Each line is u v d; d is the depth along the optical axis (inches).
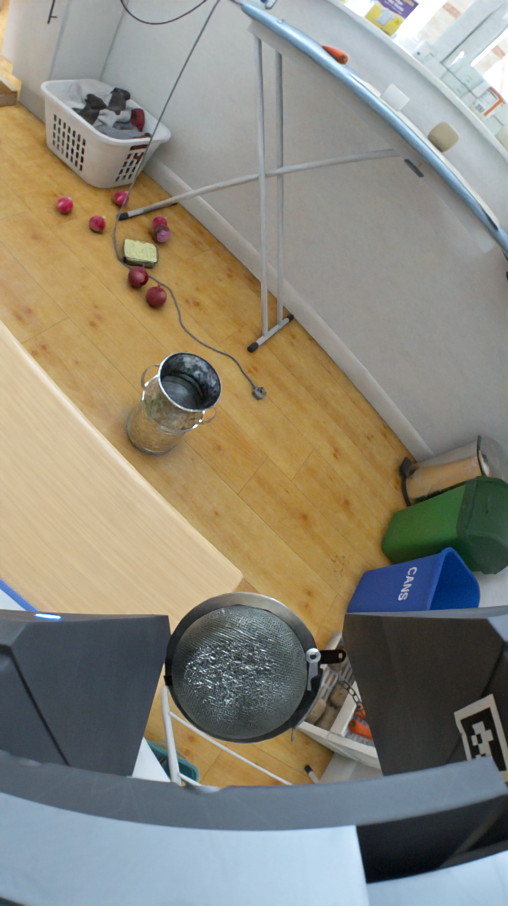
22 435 7.93
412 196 40.21
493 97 28.02
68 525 7.85
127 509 8.71
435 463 57.52
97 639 2.58
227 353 51.85
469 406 54.80
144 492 9.08
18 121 46.63
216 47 37.05
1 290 37.27
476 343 48.00
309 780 35.56
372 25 26.92
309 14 29.25
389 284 50.20
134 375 43.10
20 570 6.97
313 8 28.47
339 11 27.61
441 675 2.06
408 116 33.53
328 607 45.93
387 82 31.76
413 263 46.16
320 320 60.58
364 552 52.46
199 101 44.38
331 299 57.18
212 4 32.26
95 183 49.43
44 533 7.51
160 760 28.97
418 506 54.10
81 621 2.35
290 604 43.28
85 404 38.75
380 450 62.43
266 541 44.68
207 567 9.24
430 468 57.89
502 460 50.82
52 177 46.48
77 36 36.19
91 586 7.65
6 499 7.30
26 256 40.30
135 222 51.83
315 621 44.19
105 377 41.04
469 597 42.27
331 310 58.50
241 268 60.44
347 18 27.91
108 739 2.47
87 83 41.56
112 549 8.19
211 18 33.93
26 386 8.33
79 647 2.27
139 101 48.27
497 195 34.22
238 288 58.10
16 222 40.93
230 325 54.12
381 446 62.97
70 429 8.61
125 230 50.21
